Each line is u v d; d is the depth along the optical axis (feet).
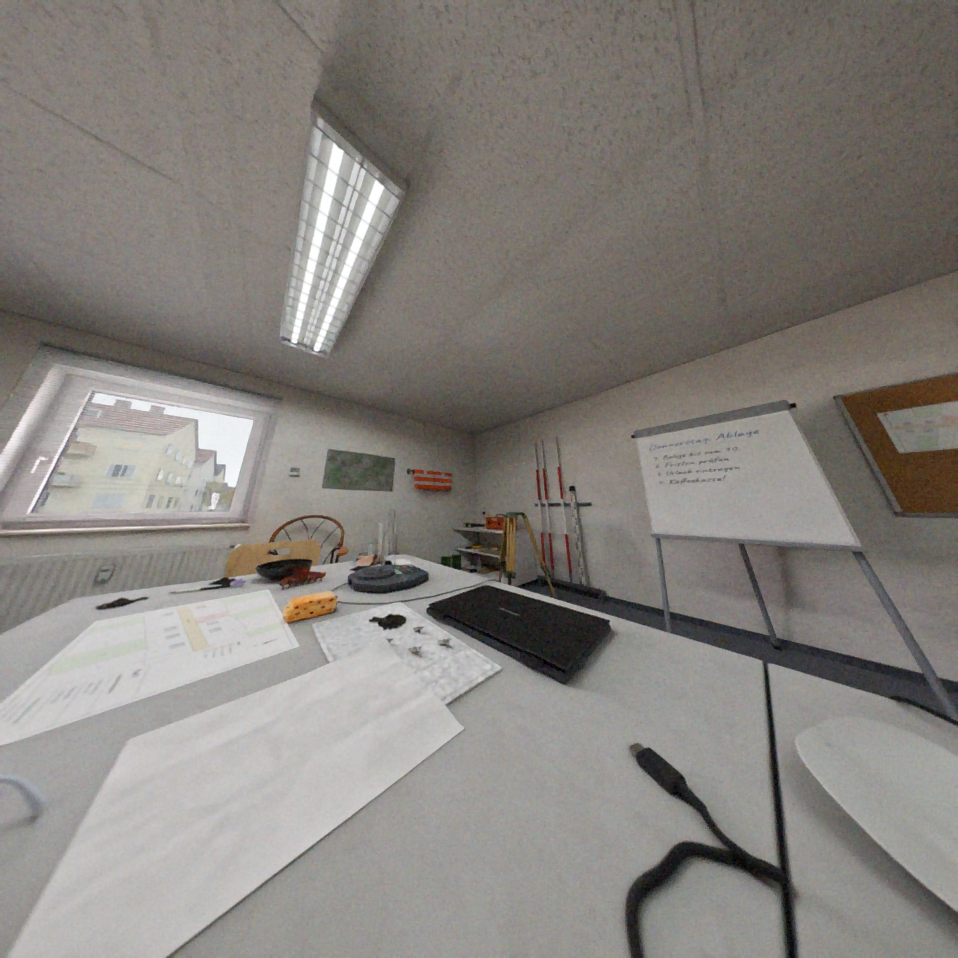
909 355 4.115
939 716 0.854
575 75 2.153
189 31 1.950
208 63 2.090
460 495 11.022
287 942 0.434
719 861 0.532
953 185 2.898
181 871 0.518
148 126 2.432
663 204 3.070
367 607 1.910
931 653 3.577
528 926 0.450
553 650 1.218
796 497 3.810
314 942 0.434
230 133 2.479
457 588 2.358
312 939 0.437
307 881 0.505
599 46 2.019
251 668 1.182
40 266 3.823
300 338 5.379
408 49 2.029
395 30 1.948
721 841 0.549
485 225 3.292
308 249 3.537
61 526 4.769
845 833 0.577
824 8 1.867
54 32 1.952
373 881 0.505
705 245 3.552
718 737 0.819
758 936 0.438
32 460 4.696
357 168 2.597
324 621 1.655
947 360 3.870
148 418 5.426
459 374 6.941
